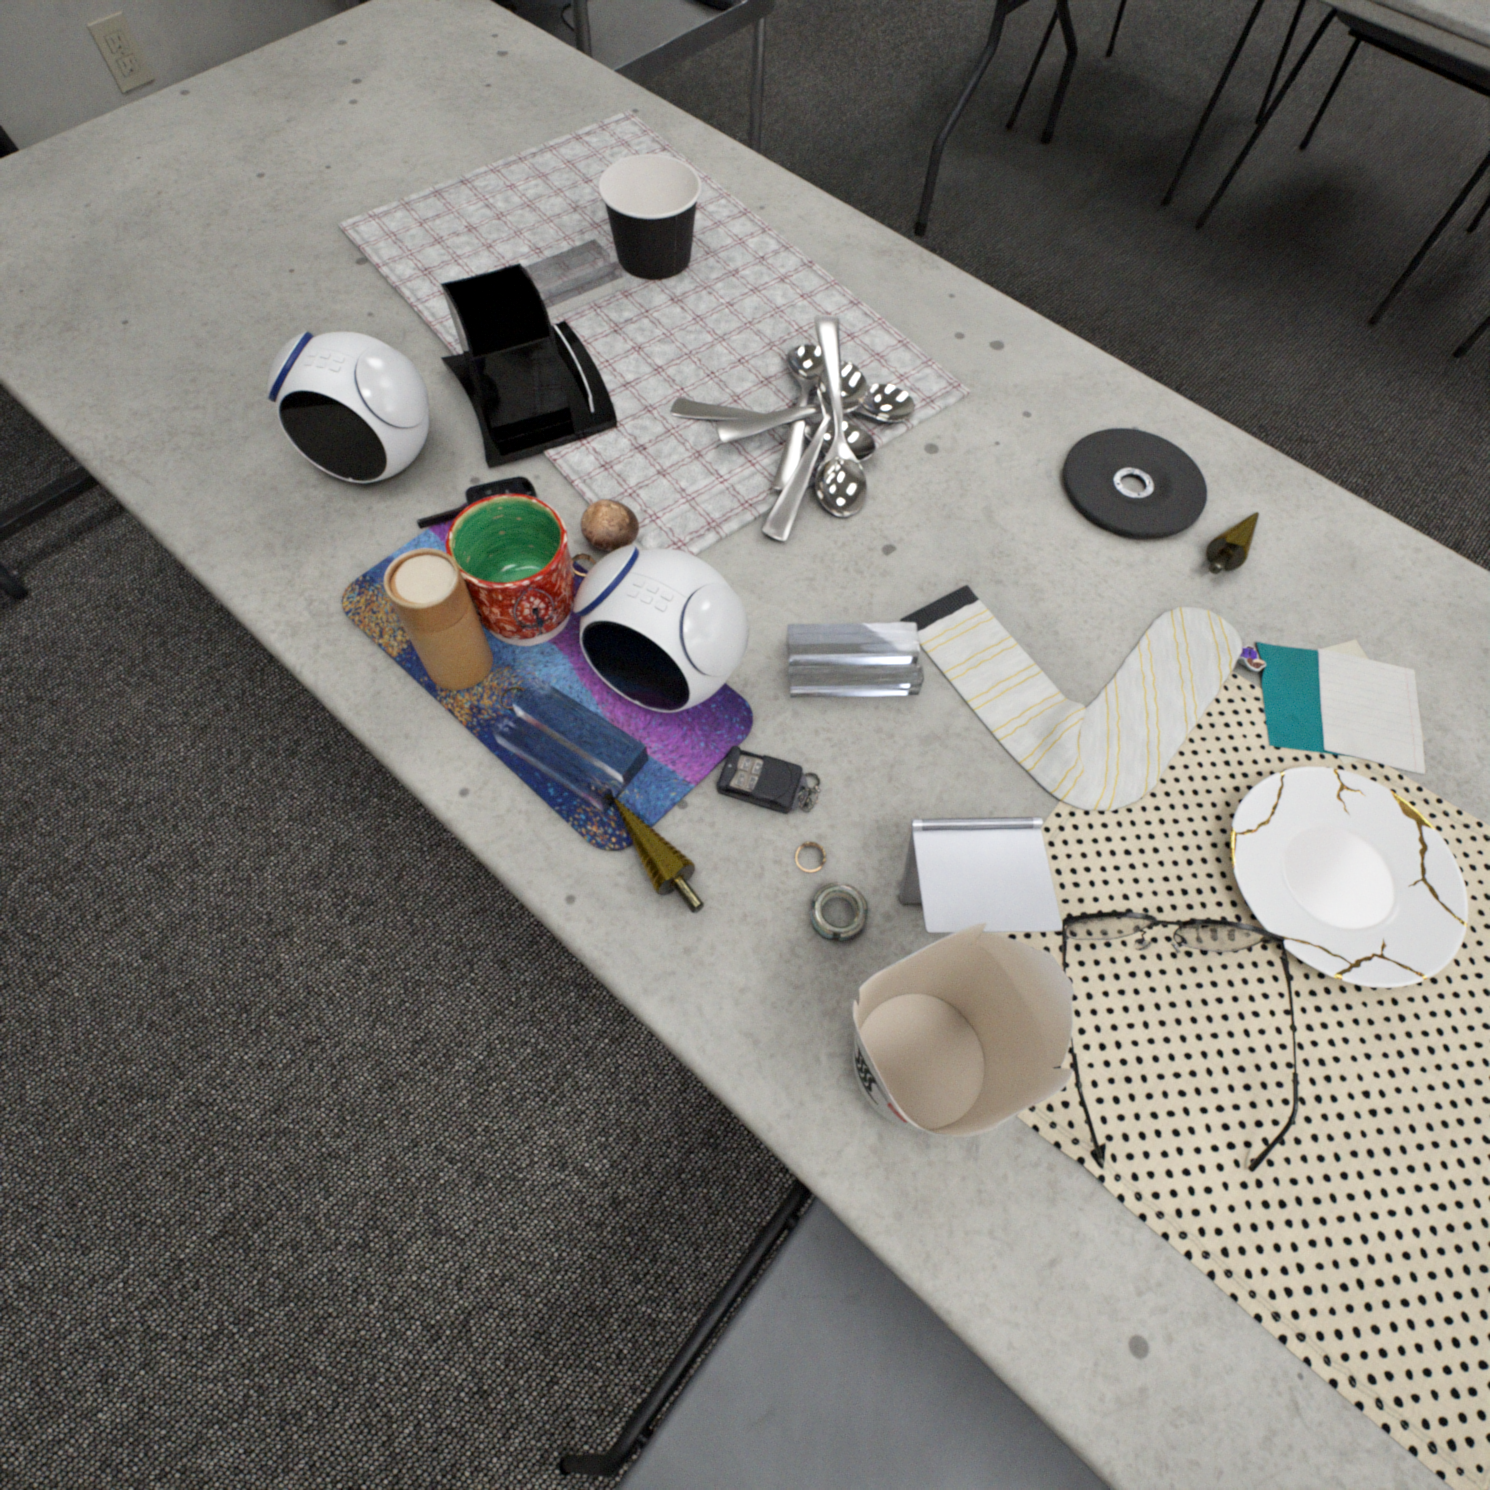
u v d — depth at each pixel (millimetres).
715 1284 1163
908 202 2217
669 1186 1213
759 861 644
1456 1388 512
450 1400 1099
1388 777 689
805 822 659
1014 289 2080
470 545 684
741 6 1604
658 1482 713
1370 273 2148
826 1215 802
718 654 613
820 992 603
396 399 715
